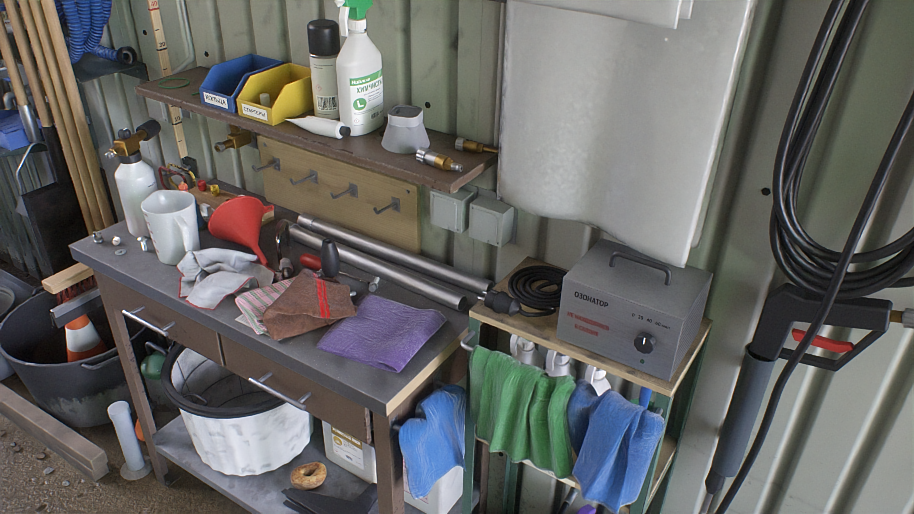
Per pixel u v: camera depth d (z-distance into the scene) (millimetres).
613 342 1224
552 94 1216
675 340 1153
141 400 1986
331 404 1435
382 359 1359
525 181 1321
